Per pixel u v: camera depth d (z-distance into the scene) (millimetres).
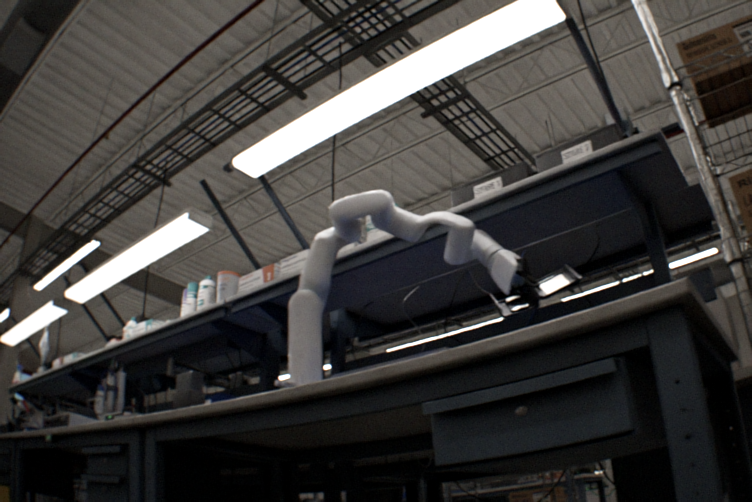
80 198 6752
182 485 1903
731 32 1221
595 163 1678
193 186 6876
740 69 1187
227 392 2743
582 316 1063
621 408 982
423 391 1216
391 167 7025
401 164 6935
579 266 2442
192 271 8890
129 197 4447
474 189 1888
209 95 5504
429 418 1685
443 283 2456
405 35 3561
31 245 5797
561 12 1878
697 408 915
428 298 2582
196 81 5354
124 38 4636
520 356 1136
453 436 1128
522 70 5828
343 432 1817
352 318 2634
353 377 1280
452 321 7548
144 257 2696
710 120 1331
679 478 877
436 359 1188
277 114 5965
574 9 5174
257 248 8370
